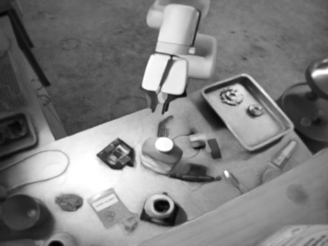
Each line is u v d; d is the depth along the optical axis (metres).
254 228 0.345
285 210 0.360
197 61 0.859
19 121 0.796
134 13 2.357
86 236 0.689
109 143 0.825
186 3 0.698
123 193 0.756
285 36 2.392
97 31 2.210
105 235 0.695
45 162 0.778
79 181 0.761
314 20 2.594
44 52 2.061
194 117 0.891
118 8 2.380
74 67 2.007
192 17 0.541
